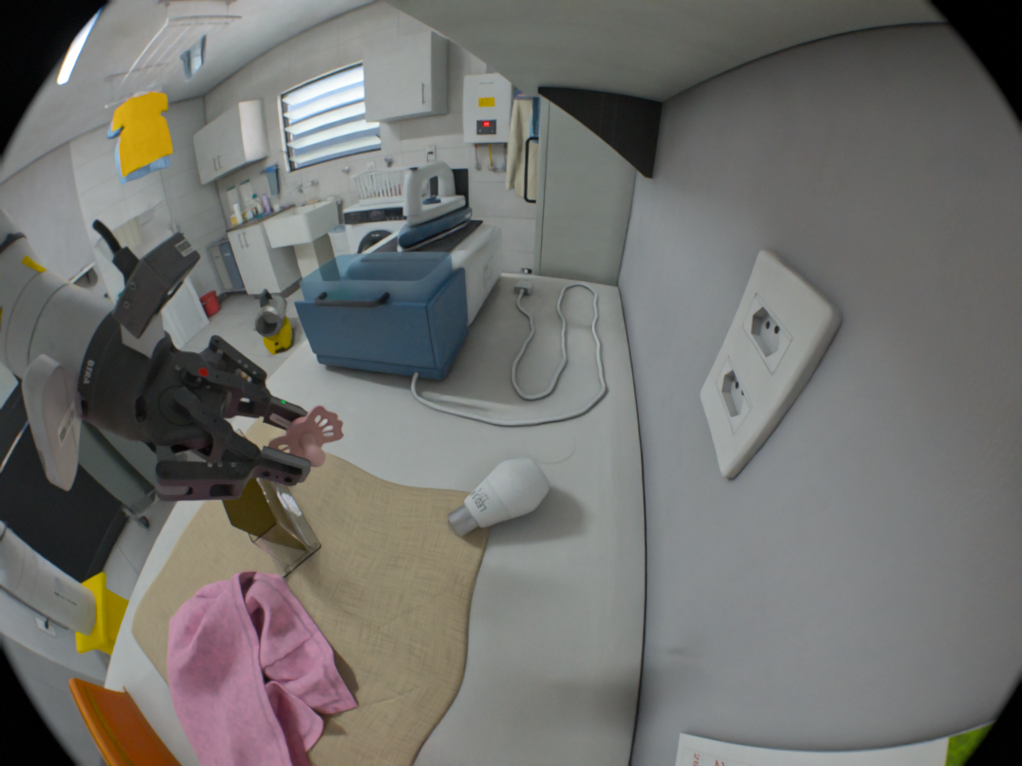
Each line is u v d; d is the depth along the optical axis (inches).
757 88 4.38
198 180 74.21
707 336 9.35
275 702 5.73
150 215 54.57
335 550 11.00
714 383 7.95
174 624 5.96
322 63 54.80
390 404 17.03
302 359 19.90
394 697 7.30
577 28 5.07
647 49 5.73
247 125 61.49
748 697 3.36
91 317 2.45
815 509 3.73
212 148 63.04
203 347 83.80
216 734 3.67
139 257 59.32
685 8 2.70
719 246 8.44
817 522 3.60
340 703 6.60
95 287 41.39
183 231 77.89
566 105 14.60
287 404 8.01
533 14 4.36
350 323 16.06
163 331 4.33
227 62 37.41
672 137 12.36
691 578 7.53
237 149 65.79
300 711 5.98
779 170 4.67
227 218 98.82
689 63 5.91
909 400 2.09
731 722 3.34
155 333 3.98
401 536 11.79
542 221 27.38
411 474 13.96
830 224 3.47
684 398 10.89
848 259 3.18
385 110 62.50
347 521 12.00
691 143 9.94
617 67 8.34
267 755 3.99
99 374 2.70
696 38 3.96
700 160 9.28
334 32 46.28
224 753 3.18
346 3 35.69
